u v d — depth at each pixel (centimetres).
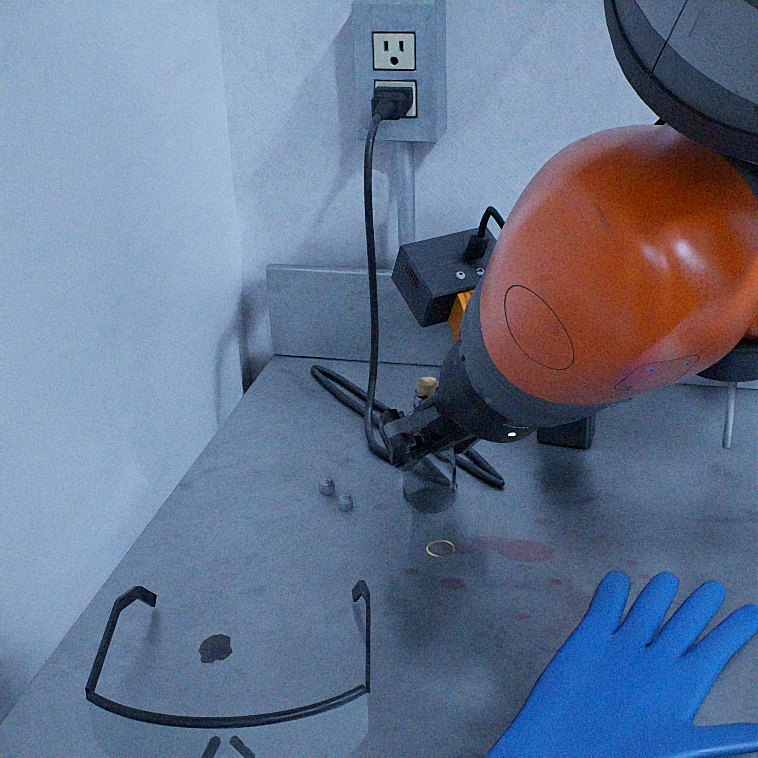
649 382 55.9
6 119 71.1
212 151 103.8
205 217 103.4
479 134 101.8
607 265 50.9
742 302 52.9
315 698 68.6
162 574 80.3
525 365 59.6
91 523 86.2
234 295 111.9
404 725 66.3
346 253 109.8
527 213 53.9
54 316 78.6
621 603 74.7
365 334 108.4
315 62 102.4
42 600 79.8
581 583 77.7
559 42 96.8
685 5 39.7
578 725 65.3
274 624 74.9
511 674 69.8
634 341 52.1
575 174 51.9
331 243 109.7
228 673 70.8
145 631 74.7
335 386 103.9
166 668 71.4
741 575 77.8
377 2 94.4
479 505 86.7
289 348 111.0
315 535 83.9
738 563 79.0
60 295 79.2
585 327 53.2
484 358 63.6
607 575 77.4
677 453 92.4
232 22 102.6
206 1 100.0
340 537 83.5
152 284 93.6
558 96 98.7
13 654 76.6
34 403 76.9
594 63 96.8
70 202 79.6
